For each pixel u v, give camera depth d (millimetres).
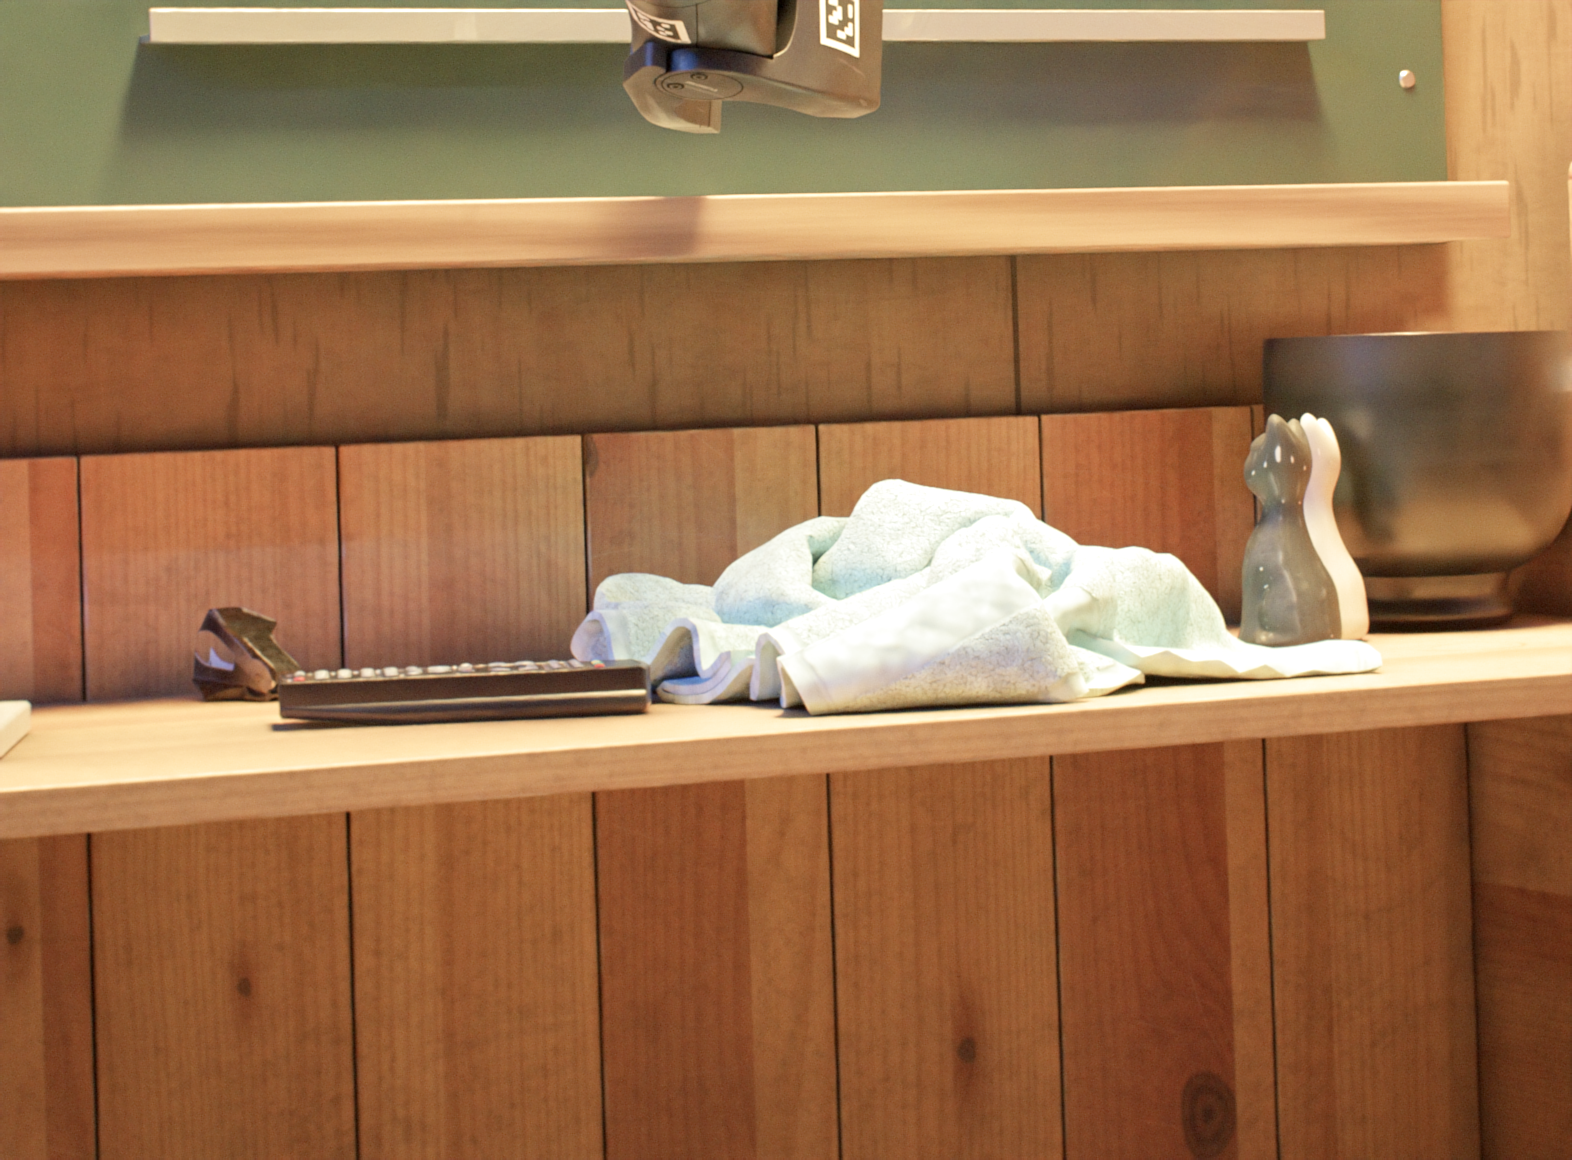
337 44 2211
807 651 1925
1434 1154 2463
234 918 2175
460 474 2234
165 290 2187
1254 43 2438
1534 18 2538
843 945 2314
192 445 2190
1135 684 2038
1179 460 2411
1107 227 2274
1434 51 2487
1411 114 2479
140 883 2155
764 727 1879
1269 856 2426
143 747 1881
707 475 2292
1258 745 2425
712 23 2026
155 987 2156
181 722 2003
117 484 2158
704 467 2291
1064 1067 2367
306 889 2191
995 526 2031
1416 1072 2460
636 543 2273
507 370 2262
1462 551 2291
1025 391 2389
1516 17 2533
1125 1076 2382
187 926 2164
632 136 2277
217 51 2185
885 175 2338
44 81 2147
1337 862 2444
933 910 2337
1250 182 2433
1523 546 2308
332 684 1940
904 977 2328
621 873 2262
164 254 2061
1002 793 2357
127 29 2166
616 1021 2258
